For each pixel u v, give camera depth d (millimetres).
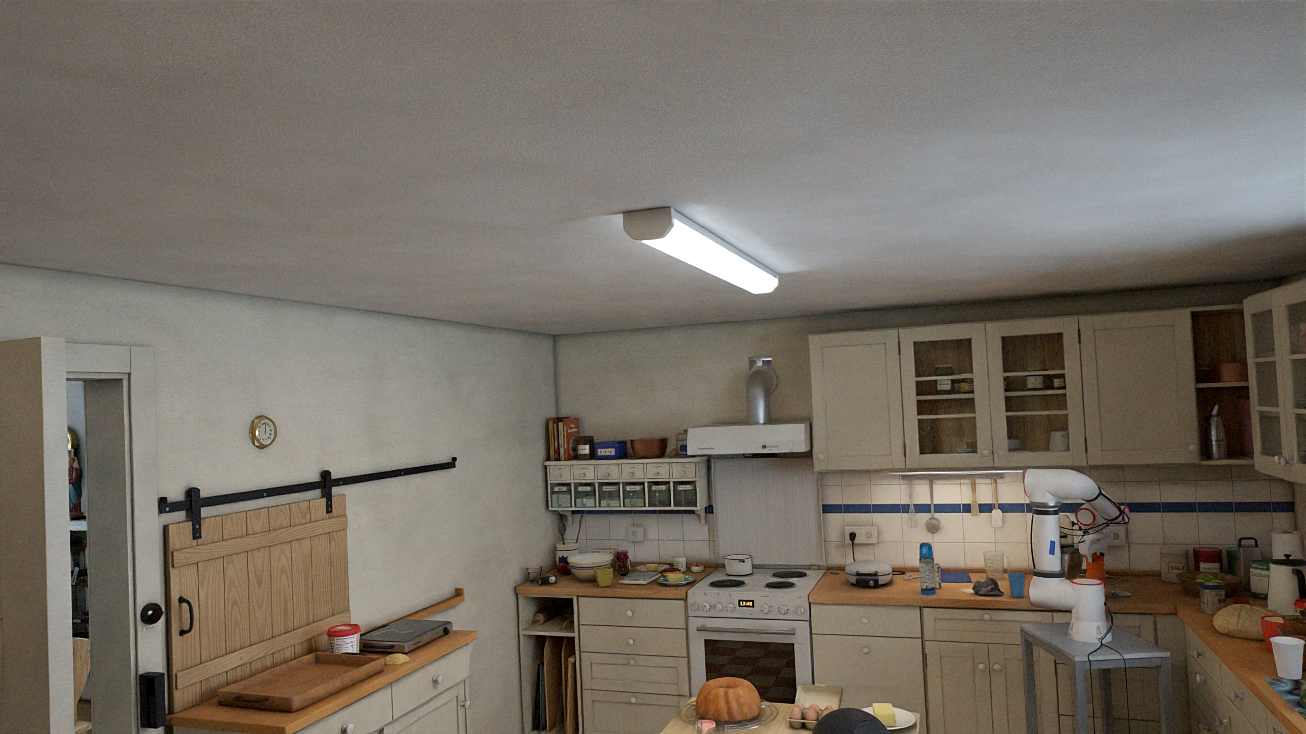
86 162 1431
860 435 4387
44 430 1421
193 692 2704
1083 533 3844
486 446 4493
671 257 2646
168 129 1289
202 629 2748
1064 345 4083
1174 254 3085
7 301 2263
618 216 2032
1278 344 3159
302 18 952
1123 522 3592
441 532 4067
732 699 2911
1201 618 3440
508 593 4622
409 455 3865
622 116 1326
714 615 4329
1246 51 1179
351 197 1740
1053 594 3396
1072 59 1178
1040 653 3848
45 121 1232
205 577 2770
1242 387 4121
